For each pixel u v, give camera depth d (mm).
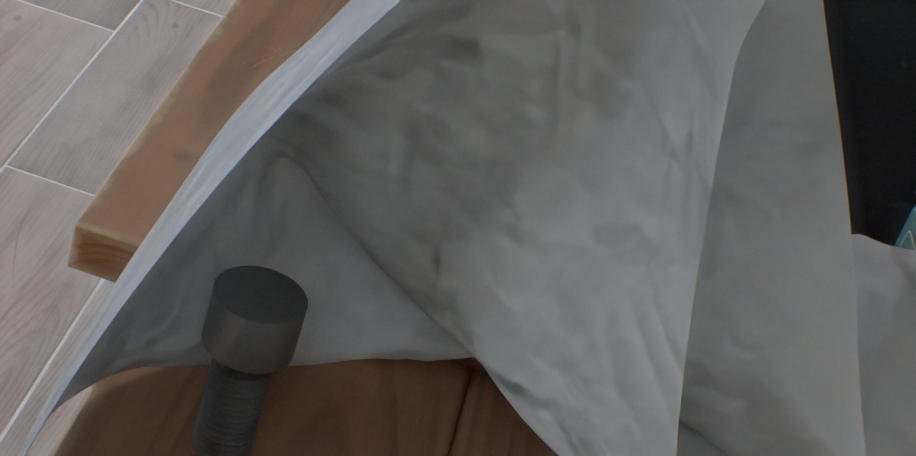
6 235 2115
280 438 582
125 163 960
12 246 2100
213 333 532
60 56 2509
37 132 2325
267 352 530
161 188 950
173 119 1013
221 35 1116
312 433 589
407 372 632
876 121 813
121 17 2658
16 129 2317
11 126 2319
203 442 558
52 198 2207
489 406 629
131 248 903
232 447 558
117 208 922
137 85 2502
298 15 1170
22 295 2026
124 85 2491
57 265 2094
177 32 2668
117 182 942
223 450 557
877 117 812
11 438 1820
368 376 624
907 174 824
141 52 2585
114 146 2350
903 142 816
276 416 591
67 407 1887
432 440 604
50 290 2049
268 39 1129
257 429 583
